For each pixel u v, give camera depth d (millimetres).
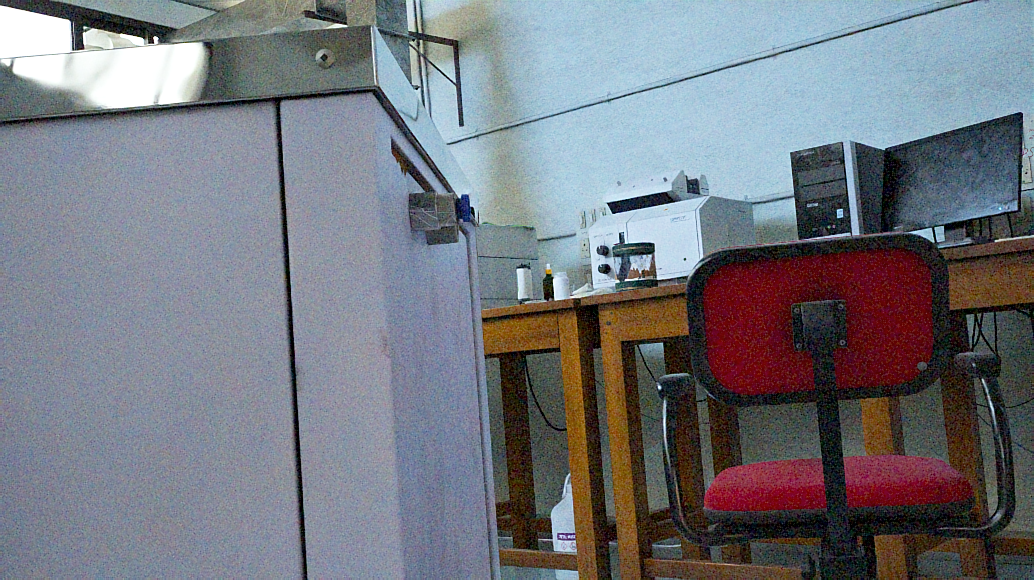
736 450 3440
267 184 444
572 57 4373
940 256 1554
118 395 440
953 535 1668
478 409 808
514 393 4001
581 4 4347
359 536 429
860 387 1611
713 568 2831
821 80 3675
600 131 4276
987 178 2659
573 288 4352
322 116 444
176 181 446
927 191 2804
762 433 3798
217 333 440
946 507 1660
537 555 3218
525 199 4524
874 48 3557
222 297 441
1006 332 3278
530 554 3236
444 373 627
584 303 3063
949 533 1669
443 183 671
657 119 4103
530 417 4489
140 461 438
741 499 1738
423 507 510
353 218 440
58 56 448
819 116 3678
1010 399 3268
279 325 439
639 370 4139
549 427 4423
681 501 1766
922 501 1663
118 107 445
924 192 2812
